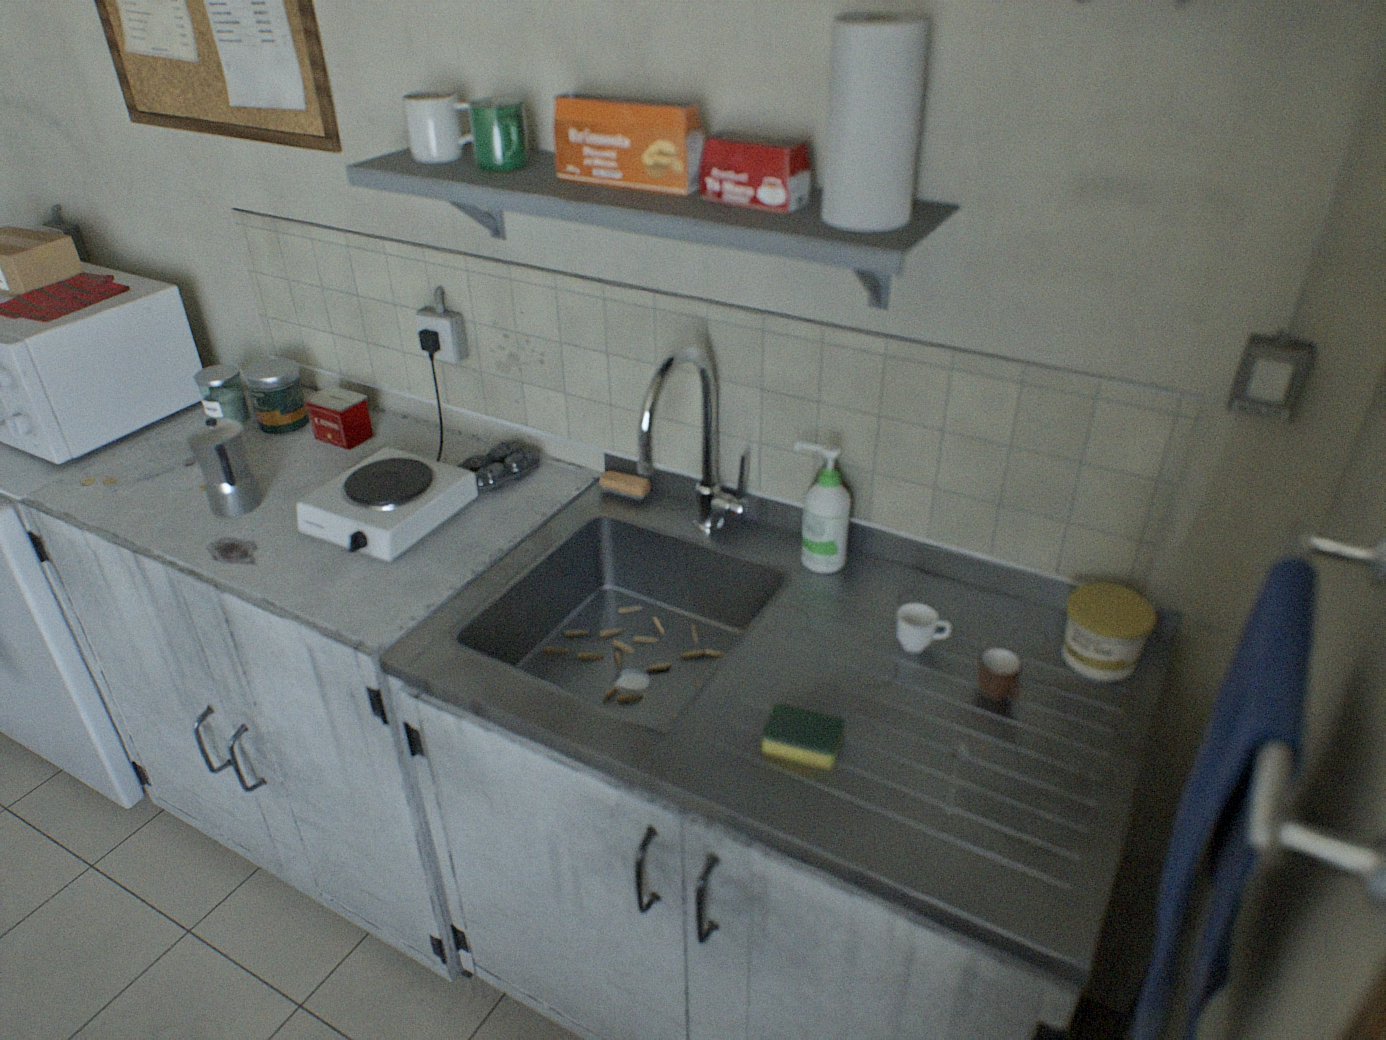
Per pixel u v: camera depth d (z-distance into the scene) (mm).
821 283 1472
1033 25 1173
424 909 1794
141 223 2249
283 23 1739
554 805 1445
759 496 1712
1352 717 798
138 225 2258
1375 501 970
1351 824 705
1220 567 1375
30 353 1868
